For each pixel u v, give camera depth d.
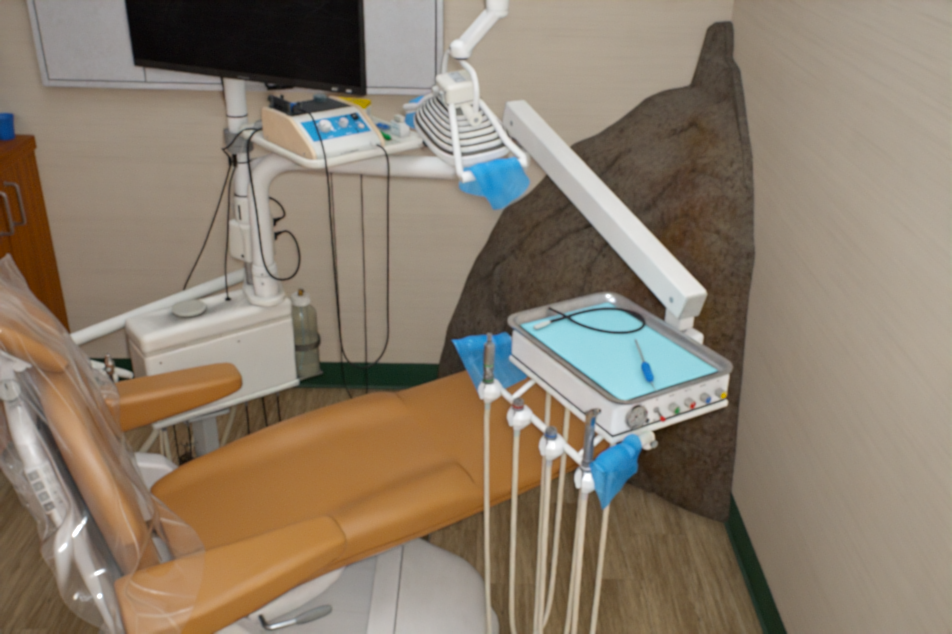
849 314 1.952
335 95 2.995
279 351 2.508
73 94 2.997
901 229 1.727
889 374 1.764
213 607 1.612
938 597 1.574
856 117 1.938
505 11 1.718
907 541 1.684
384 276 3.275
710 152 2.706
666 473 2.870
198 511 2.062
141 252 3.237
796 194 2.281
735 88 2.748
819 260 2.123
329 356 3.417
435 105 1.831
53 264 3.225
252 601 1.658
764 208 2.525
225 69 2.151
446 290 3.299
